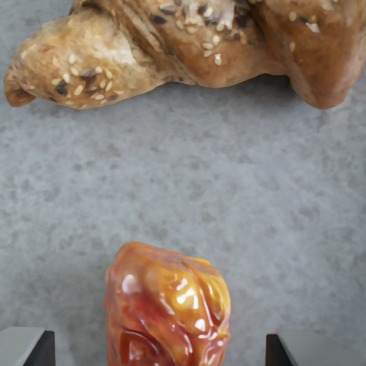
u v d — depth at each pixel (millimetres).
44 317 144
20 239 155
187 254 147
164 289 118
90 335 140
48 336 102
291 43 140
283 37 141
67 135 170
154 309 119
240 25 145
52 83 152
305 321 135
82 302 145
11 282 149
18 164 167
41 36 154
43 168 165
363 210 147
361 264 140
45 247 153
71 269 149
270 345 95
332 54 139
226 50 148
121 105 173
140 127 168
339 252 142
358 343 131
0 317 145
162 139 165
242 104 168
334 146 157
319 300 137
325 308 136
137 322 119
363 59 145
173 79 163
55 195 161
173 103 171
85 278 148
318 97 149
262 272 143
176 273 119
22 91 160
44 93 156
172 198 156
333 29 136
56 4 197
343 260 141
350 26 136
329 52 139
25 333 102
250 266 144
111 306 126
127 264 127
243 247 147
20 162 167
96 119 171
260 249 146
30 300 146
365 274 139
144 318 119
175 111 169
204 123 166
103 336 140
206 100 170
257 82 171
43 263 151
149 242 150
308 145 159
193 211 153
